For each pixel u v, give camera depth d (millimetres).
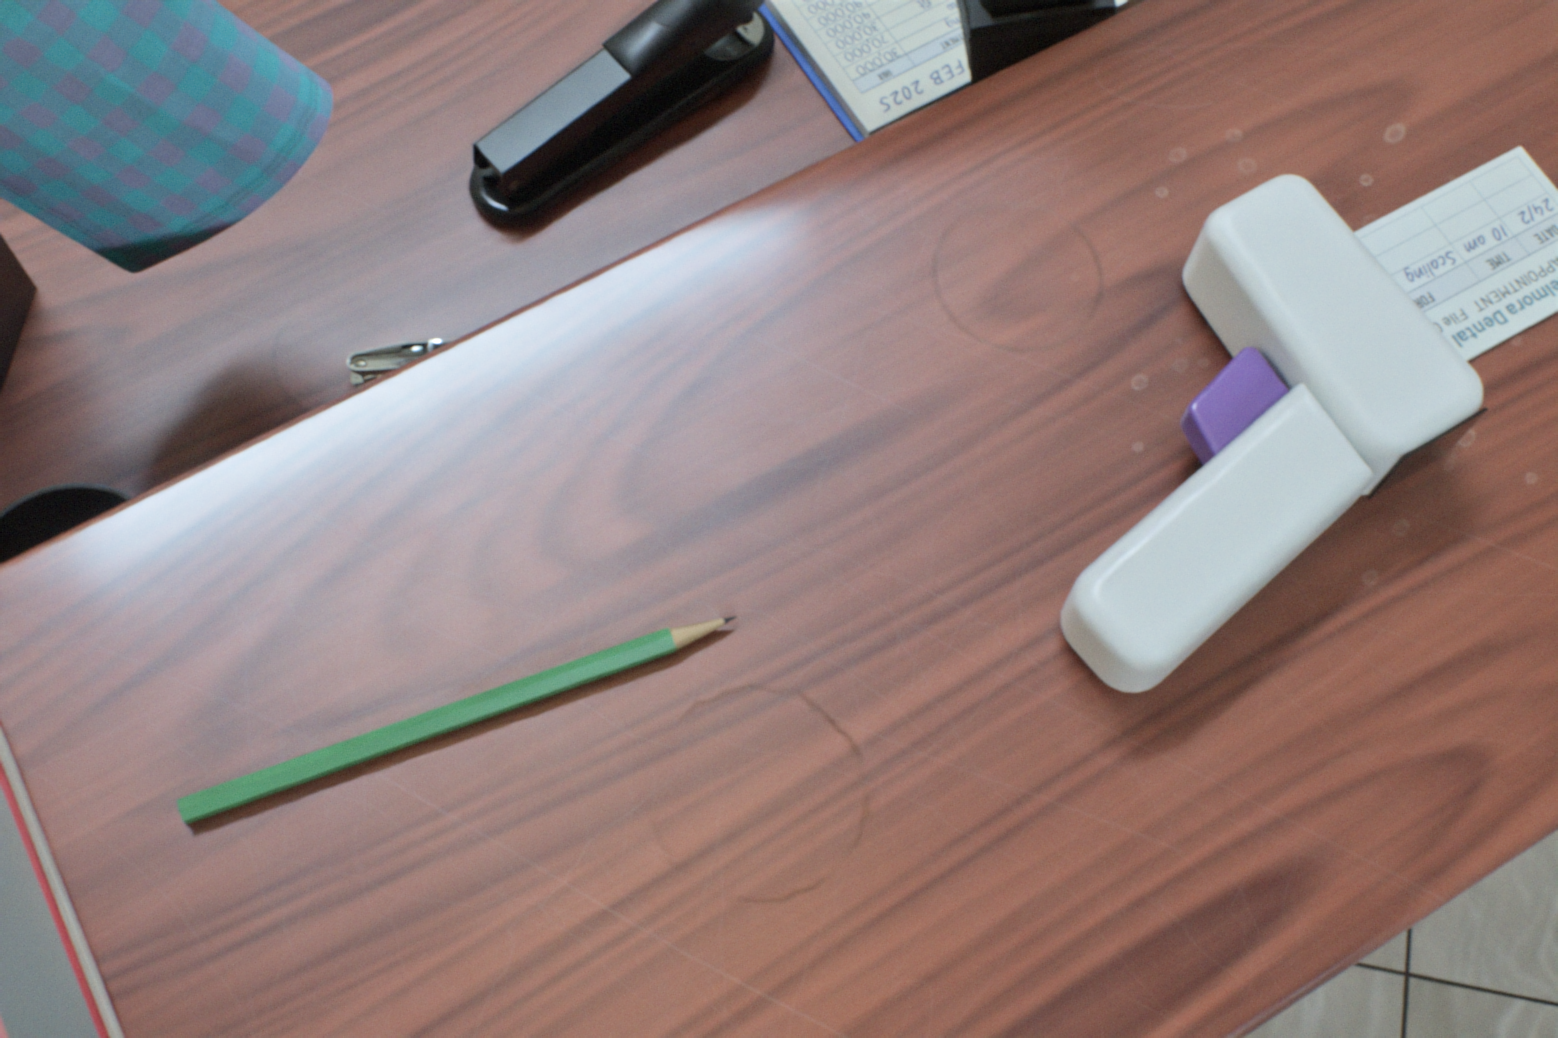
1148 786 515
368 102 882
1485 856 512
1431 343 522
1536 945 1513
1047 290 573
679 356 559
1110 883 504
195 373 825
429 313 841
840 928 497
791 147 883
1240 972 497
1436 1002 1492
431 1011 484
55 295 836
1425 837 513
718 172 876
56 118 630
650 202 868
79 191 670
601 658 514
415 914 493
